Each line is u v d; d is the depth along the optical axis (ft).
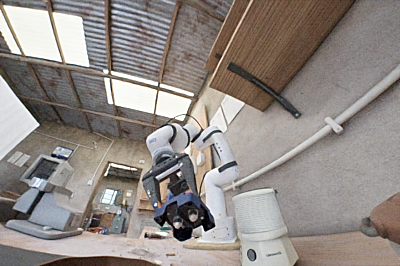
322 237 0.462
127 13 3.179
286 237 0.388
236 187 1.550
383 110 0.344
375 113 0.386
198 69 5.596
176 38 4.292
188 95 6.393
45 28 2.494
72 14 2.563
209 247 0.766
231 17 1.249
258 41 0.834
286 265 0.277
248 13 0.666
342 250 0.256
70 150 5.595
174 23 3.705
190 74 5.785
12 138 2.175
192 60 5.176
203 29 4.086
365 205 0.347
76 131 7.410
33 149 4.768
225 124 2.546
